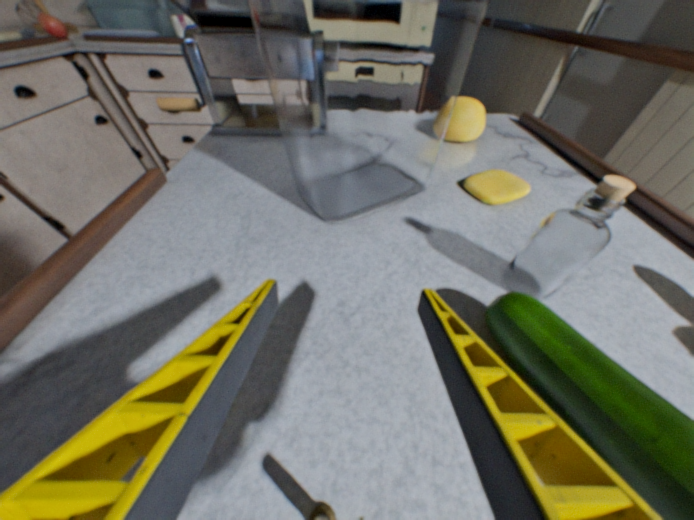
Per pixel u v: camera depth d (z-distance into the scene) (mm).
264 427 140
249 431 138
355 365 164
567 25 1639
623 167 1312
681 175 1085
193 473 52
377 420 143
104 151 1218
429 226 266
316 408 147
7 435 134
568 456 53
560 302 203
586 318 193
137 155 1401
